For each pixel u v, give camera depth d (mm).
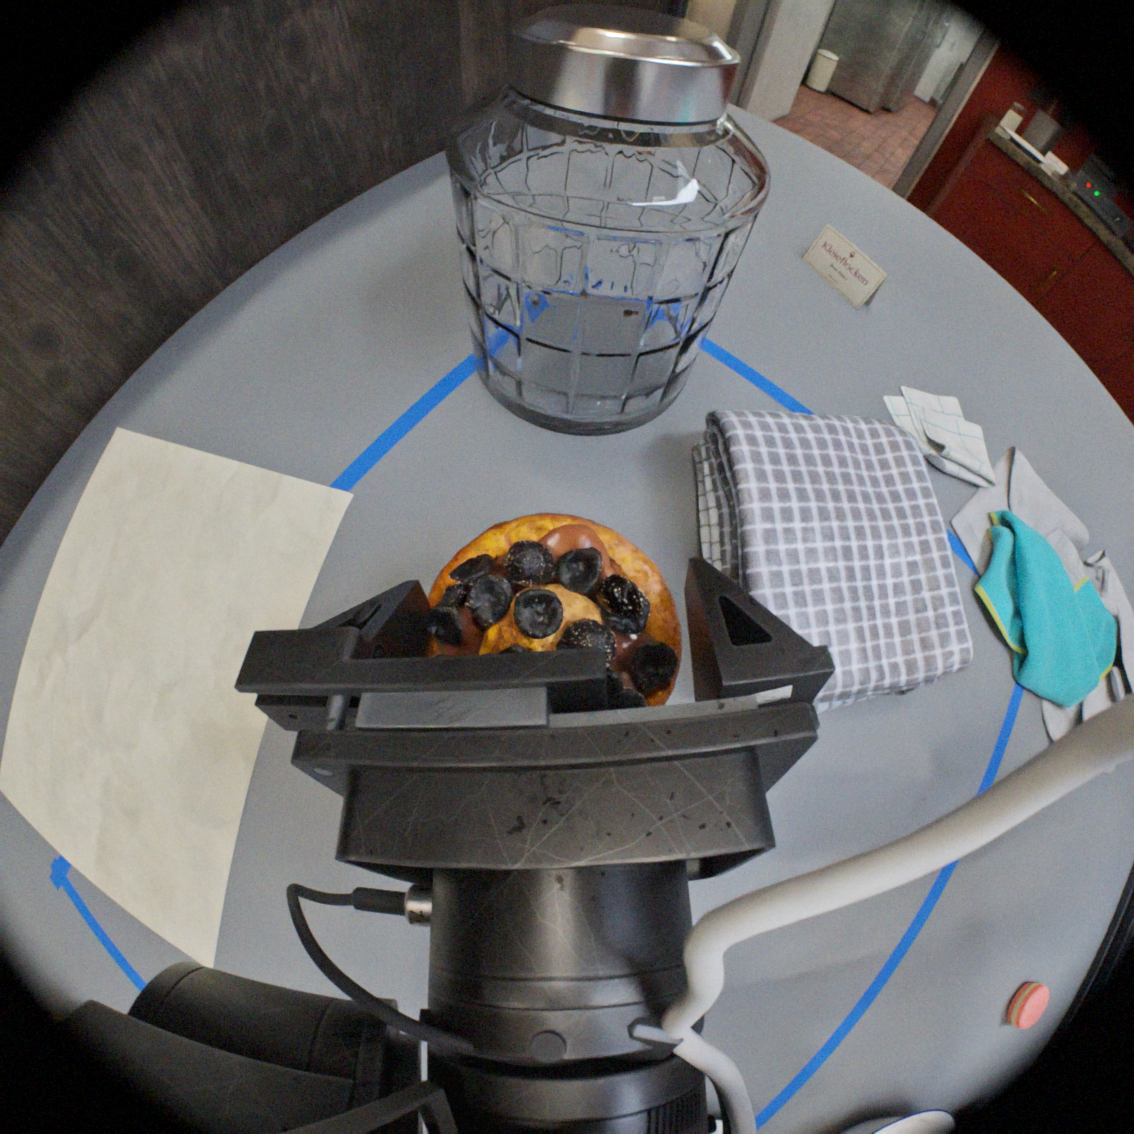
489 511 296
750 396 337
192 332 333
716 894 235
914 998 206
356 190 390
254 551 277
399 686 93
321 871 225
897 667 221
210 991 51
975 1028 189
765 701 123
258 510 286
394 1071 52
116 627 253
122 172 187
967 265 459
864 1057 191
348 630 104
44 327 211
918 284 418
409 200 394
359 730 92
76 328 239
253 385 317
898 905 231
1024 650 283
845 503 238
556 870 73
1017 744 267
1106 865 228
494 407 319
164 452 295
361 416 312
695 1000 51
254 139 260
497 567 153
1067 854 236
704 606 131
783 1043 200
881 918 229
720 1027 206
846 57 2197
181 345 329
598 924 67
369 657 109
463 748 84
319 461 300
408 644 136
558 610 139
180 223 264
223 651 257
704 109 133
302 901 218
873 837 247
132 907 195
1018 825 247
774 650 119
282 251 367
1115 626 264
